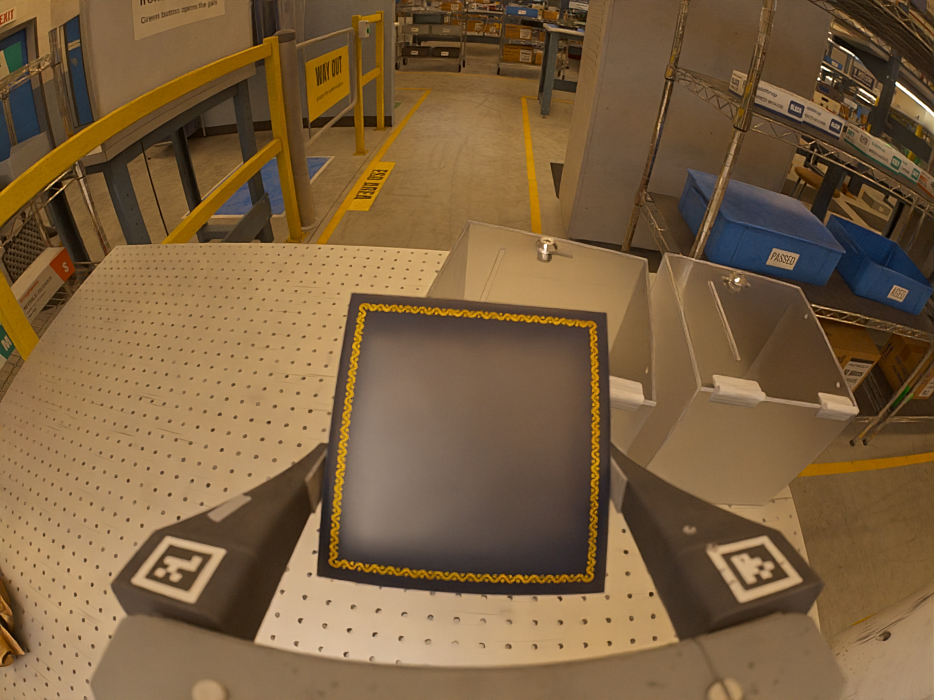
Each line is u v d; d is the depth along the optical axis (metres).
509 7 4.606
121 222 0.963
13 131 0.574
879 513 1.098
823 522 1.110
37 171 0.517
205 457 0.459
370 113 3.264
